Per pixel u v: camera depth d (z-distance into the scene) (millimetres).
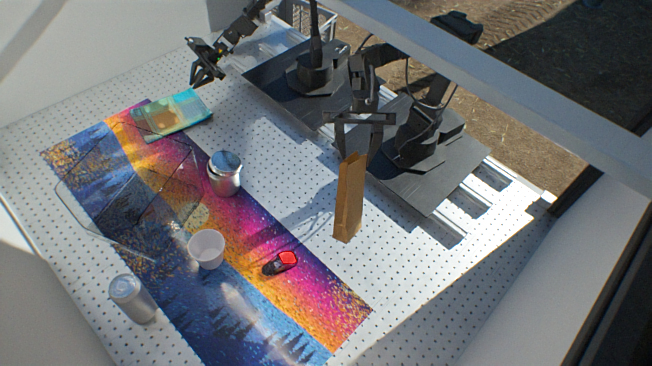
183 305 992
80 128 1314
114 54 1422
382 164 1267
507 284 1091
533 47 3080
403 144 1233
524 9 3418
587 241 645
